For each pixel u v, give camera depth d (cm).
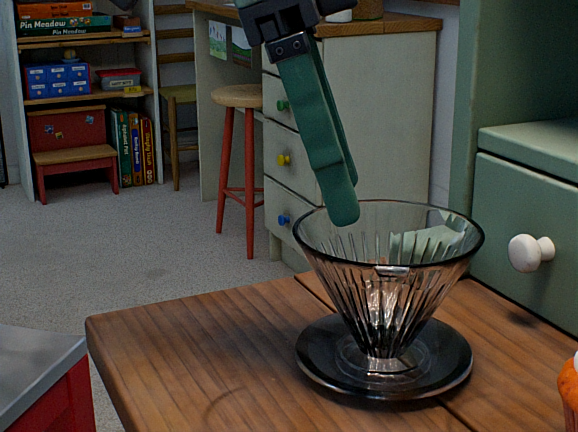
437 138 259.0
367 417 45.1
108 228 331.9
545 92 61.9
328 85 48.1
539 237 55.1
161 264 294.8
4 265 294.9
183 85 395.8
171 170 414.3
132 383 48.7
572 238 52.1
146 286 276.2
